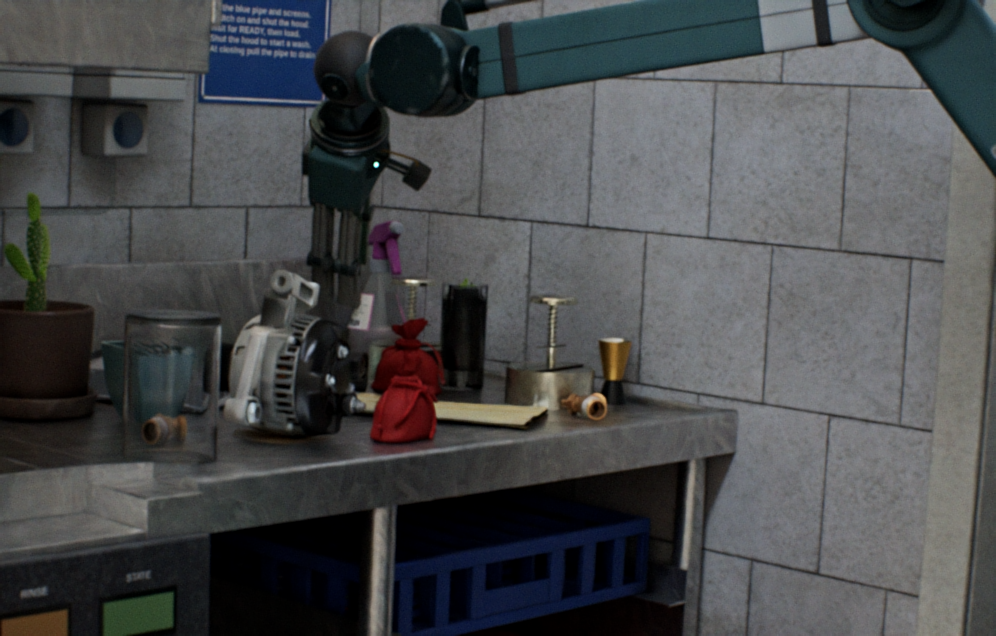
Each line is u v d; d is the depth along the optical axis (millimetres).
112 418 2230
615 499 2622
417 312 2869
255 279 2748
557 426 2335
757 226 2442
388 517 2080
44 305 2243
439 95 2062
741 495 2477
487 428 2295
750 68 2437
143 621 1773
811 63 2374
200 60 1765
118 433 2131
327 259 2297
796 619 2424
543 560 2623
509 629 2689
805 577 2413
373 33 2892
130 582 1758
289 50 2774
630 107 2575
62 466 1919
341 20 2843
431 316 2849
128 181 2595
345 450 2098
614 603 2570
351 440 2165
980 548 2248
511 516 2580
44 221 2503
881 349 2323
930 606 2273
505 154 2734
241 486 1883
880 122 2309
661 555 2571
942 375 2251
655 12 2011
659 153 2545
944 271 2244
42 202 2497
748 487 2469
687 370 2529
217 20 1774
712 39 1985
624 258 2593
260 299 2759
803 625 2417
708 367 2505
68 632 1712
